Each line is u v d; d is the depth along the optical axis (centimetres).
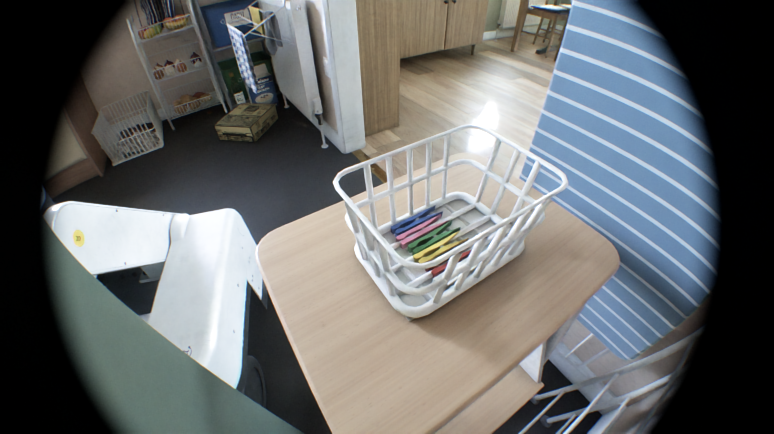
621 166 40.2
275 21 129.8
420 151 167.8
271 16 131.2
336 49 129.1
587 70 38.6
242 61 148.1
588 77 39.0
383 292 31.2
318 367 26.9
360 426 23.4
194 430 21.9
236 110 190.7
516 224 27.2
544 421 71.9
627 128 37.3
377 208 41.7
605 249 35.3
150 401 18.2
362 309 30.9
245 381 69.0
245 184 151.3
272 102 214.1
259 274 95.1
